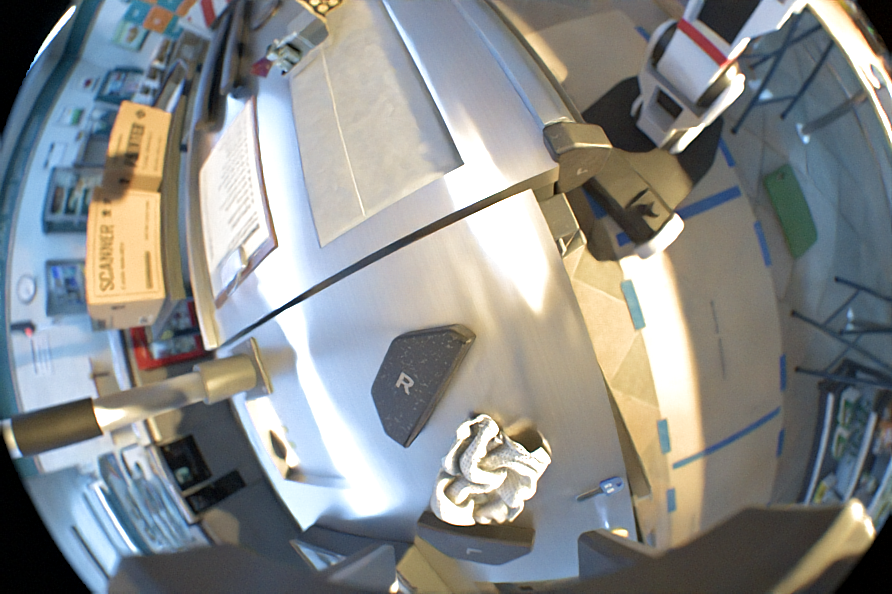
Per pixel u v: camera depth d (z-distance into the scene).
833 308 0.573
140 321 0.434
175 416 1.320
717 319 0.832
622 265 0.951
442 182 0.241
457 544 0.230
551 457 0.224
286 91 0.308
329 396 0.297
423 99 0.242
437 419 0.255
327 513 0.330
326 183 0.281
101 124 1.179
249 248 0.326
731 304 0.809
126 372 1.021
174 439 1.219
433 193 0.244
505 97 0.219
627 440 0.378
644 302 0.931
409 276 0.255
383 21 0.254
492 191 0.228
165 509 3.373
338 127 0.275
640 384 0.945
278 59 0.265
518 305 0.227
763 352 0.751
